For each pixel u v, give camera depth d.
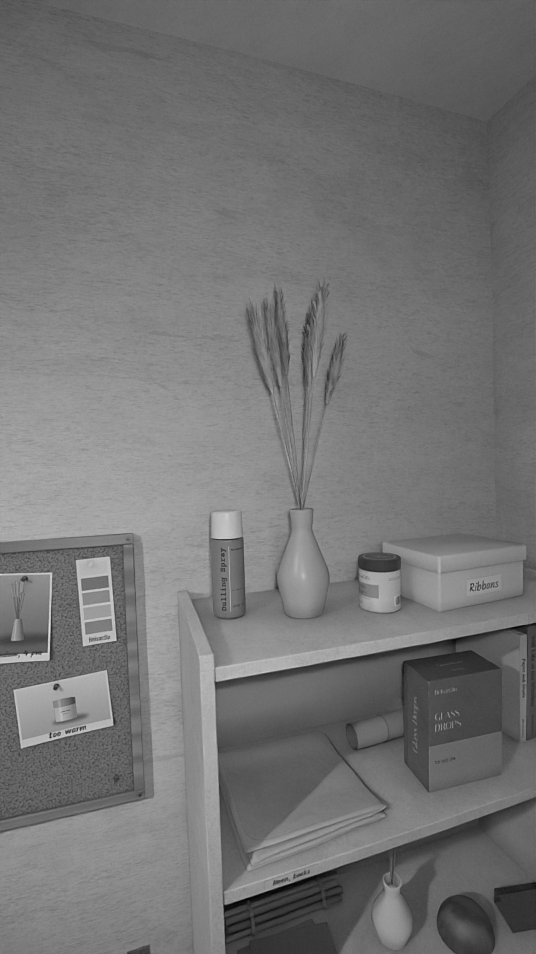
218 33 0.758
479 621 0.628
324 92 0.852
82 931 0.746
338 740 0.807
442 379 0.953
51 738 0.712
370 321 0.895
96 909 0.753
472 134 0.966
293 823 0.601
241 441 0.816
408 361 0.925
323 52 0.801
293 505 0.851
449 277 0.953
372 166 0.889
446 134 0.944
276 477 0.839
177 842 0.795
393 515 0.922
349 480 0.888
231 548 0.665
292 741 0.776
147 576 0.769
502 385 0.974
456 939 0.726
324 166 0.856
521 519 0.938
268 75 0.816
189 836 0.749
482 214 0.978
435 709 0.666
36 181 0.700
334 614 0.678
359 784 0.681
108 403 0.743
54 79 0.703
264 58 0.810
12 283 0.693
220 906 0.514
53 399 0.716
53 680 0.715
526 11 0.726
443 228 0.946
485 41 0.782
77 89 0.715
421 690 0.682
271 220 0.825
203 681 0.502
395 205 0.908
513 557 0.724
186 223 0.776
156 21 0.733
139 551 0.764
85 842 0.745
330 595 0.778
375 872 0.882
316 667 0.853
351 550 0.893
